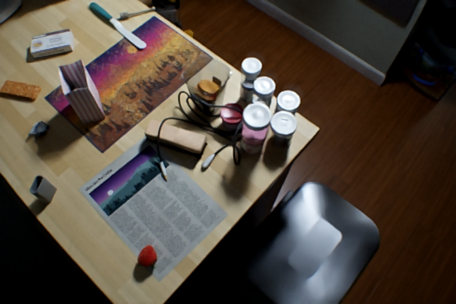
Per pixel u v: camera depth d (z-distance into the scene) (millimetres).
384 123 2004
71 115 932
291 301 995
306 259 1041
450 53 1910
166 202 830
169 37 1054
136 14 1098
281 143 880
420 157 1912
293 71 2161
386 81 2136
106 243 788
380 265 1657
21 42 1049
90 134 907
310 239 1067
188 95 892
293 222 1091
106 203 828
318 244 1060
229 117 879
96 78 985
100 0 1126
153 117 934
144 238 793
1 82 982
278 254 1047
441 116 2033
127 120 927
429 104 2068
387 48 1911
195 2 2413
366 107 2051
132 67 1004
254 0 2365
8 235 1678
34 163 871
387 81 2137
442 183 1844
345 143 1945
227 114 883
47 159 877
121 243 788
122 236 794
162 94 964
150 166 870
